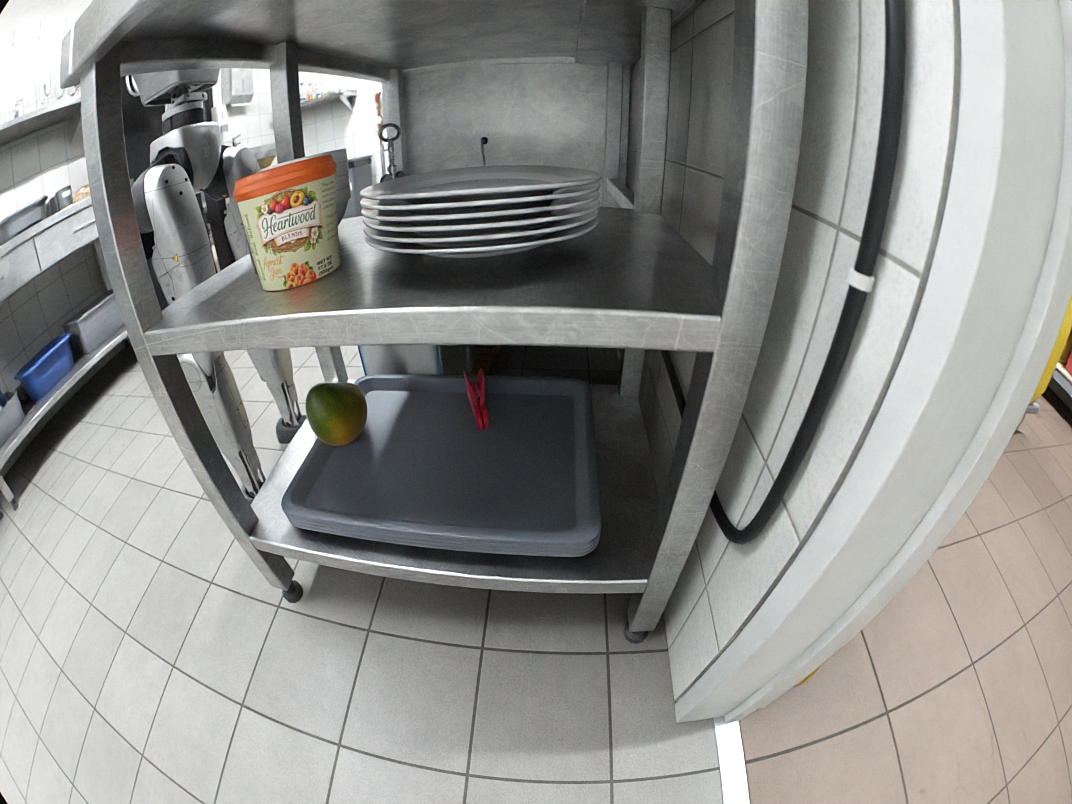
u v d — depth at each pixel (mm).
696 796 367
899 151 136
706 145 439
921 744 313
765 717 445
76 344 991
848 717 406
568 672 537
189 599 537
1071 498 580
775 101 182
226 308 309
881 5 102
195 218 429
